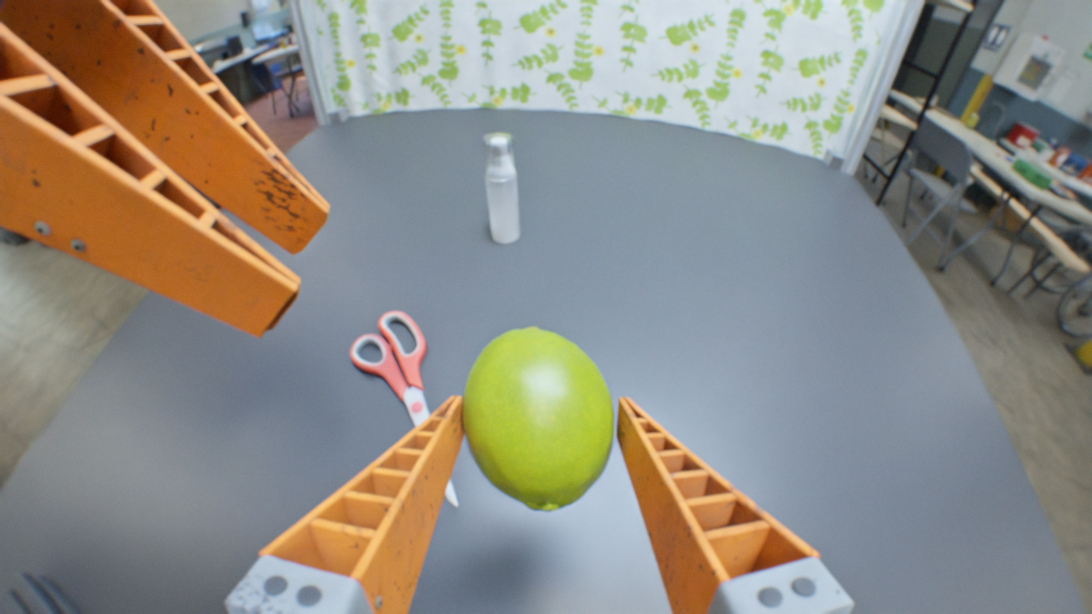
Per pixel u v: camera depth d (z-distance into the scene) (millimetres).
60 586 152
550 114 774
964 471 247
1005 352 1144
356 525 73
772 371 353
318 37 676
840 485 265
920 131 1333
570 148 656
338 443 302
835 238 512
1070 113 1406
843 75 564
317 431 307
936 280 1501
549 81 744
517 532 261
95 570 172
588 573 239
